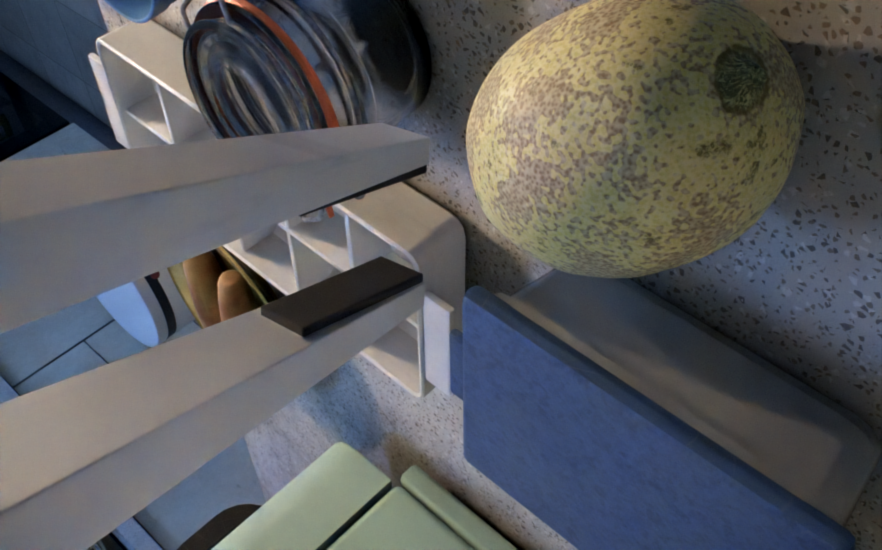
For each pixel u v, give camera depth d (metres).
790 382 0.312
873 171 0.246
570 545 0.496
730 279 0.305
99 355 2.382
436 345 0.408
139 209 0.130
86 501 0.137
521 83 0.227
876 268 0.263
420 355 0.422
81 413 0.147
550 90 0.218
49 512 0.132
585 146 0.212
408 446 0.580
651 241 0.220
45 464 0.135
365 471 0.564
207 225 0.140
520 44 0.242
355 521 0.552
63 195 0.125
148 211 0.131
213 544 0.662
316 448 0.712
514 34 0.313
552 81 0.218
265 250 0.516
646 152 0.206
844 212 0.260
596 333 0.374
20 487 0.131
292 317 0.173
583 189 0.216
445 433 0.530
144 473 0.145
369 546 0.531
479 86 0.341
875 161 0.244
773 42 0.215
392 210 0.396
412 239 0.384
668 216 0.213
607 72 0.209
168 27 0.494
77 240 0.123
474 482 0.539
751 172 0.210
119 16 0.532
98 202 0.124
